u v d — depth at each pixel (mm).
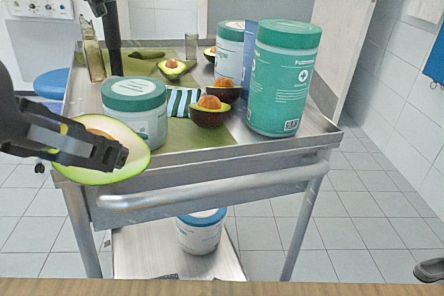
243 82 629
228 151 458
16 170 1688
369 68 2311
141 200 374
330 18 2446
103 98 422
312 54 457
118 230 1225
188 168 451
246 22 591
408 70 1886
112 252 1131
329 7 2475
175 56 856
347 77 2125
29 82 2334
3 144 203
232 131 535
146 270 1087
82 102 584
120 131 300
